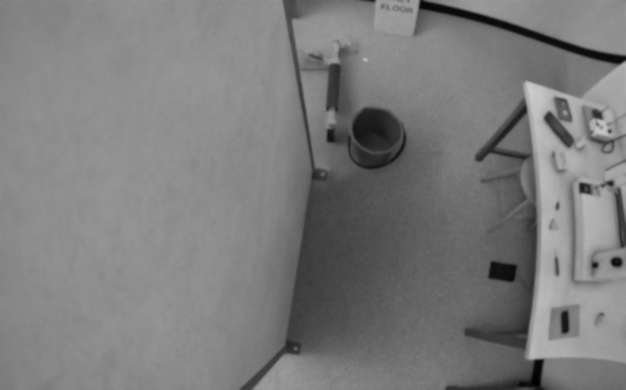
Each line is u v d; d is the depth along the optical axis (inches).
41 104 6.26
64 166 7.56
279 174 37.76
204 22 14.60
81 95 7.78
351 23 88.24
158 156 12.96
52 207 7.18
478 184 72.35
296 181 50.56
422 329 63.81
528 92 45.74
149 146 12.17
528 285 64.39
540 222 39.79
